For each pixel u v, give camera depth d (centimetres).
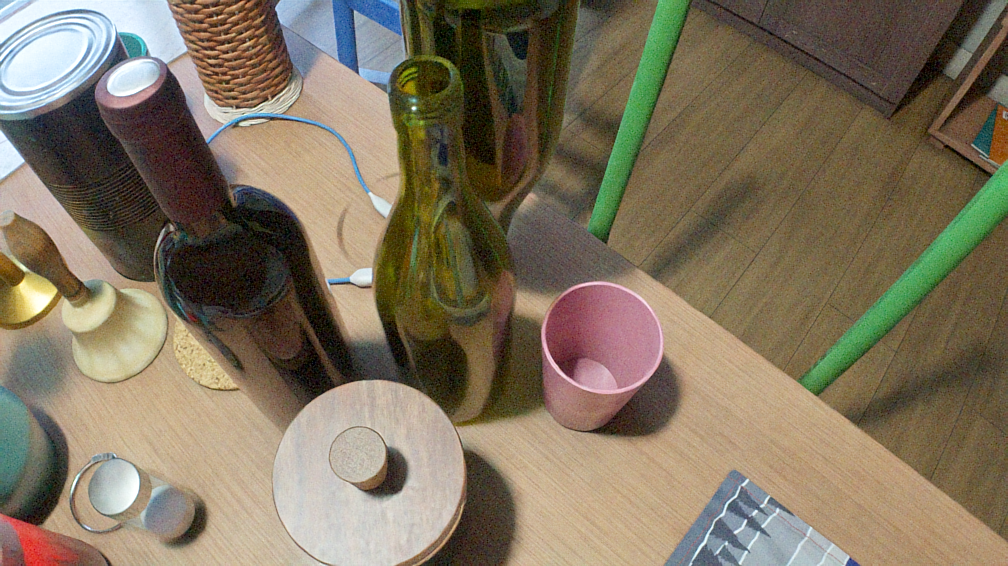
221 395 45.6
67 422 43.9
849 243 145.8
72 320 42.1
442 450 32.3
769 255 143.3
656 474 43.5
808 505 42.3
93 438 43.4
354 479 28.5
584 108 165.6
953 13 134.3
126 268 48.7
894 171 158.5
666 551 40.8
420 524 30.3
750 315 135.1
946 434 121.3
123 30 66.8
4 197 54.7
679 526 41.6
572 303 40.7
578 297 40.5
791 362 129.6
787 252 143.9
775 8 168.8
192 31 50.5
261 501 41.8
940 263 55.6
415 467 31.8
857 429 45.2
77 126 35.9
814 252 144.1
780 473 43.5
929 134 166.6
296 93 61.1
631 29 183.5
